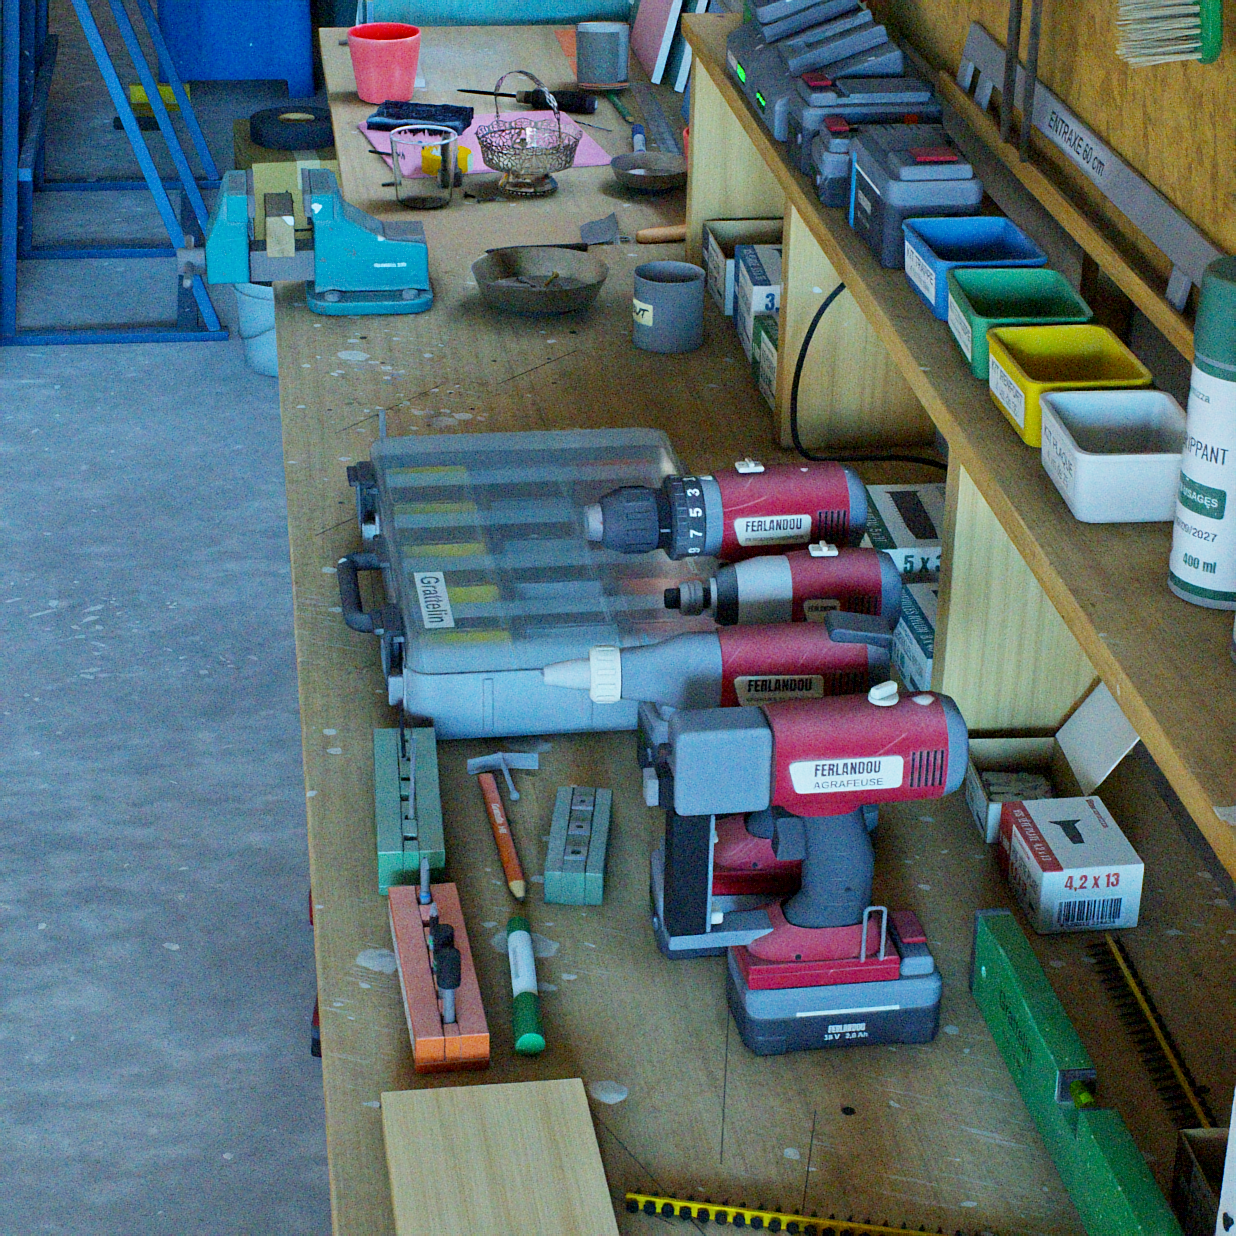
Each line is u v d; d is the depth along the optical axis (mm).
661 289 2811
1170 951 1811
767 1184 1576
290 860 3581
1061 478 1769
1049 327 1932
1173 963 1798
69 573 4379
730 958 1722
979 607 1986
